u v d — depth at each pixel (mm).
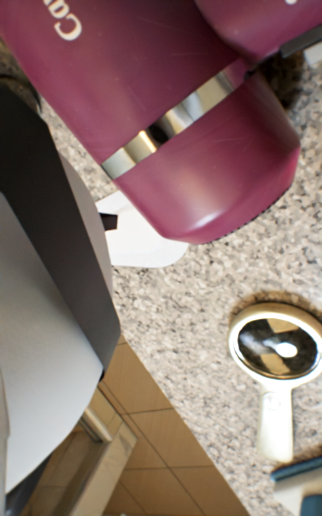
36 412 68
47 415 73
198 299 295
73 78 161
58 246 56
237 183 167
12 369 60
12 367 60
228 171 165
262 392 305
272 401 301
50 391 71
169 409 1720
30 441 70
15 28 162
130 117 161
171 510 2117
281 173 173
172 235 189
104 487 1676
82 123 173
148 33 152
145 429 1844
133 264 297
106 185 273
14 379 61
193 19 157
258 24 159
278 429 317
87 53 154
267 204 179
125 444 1826
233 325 283
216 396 339
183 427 1749
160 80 155
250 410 334
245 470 375
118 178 184
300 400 311
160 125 160
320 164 223
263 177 168
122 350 1633
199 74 157
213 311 296
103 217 111
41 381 67
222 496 1909
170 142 162
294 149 176
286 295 270
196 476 1898
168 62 154
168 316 312
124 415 1842
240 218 178
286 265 259
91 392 90
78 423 1763
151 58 153
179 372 339
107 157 178
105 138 171
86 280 68
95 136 174
